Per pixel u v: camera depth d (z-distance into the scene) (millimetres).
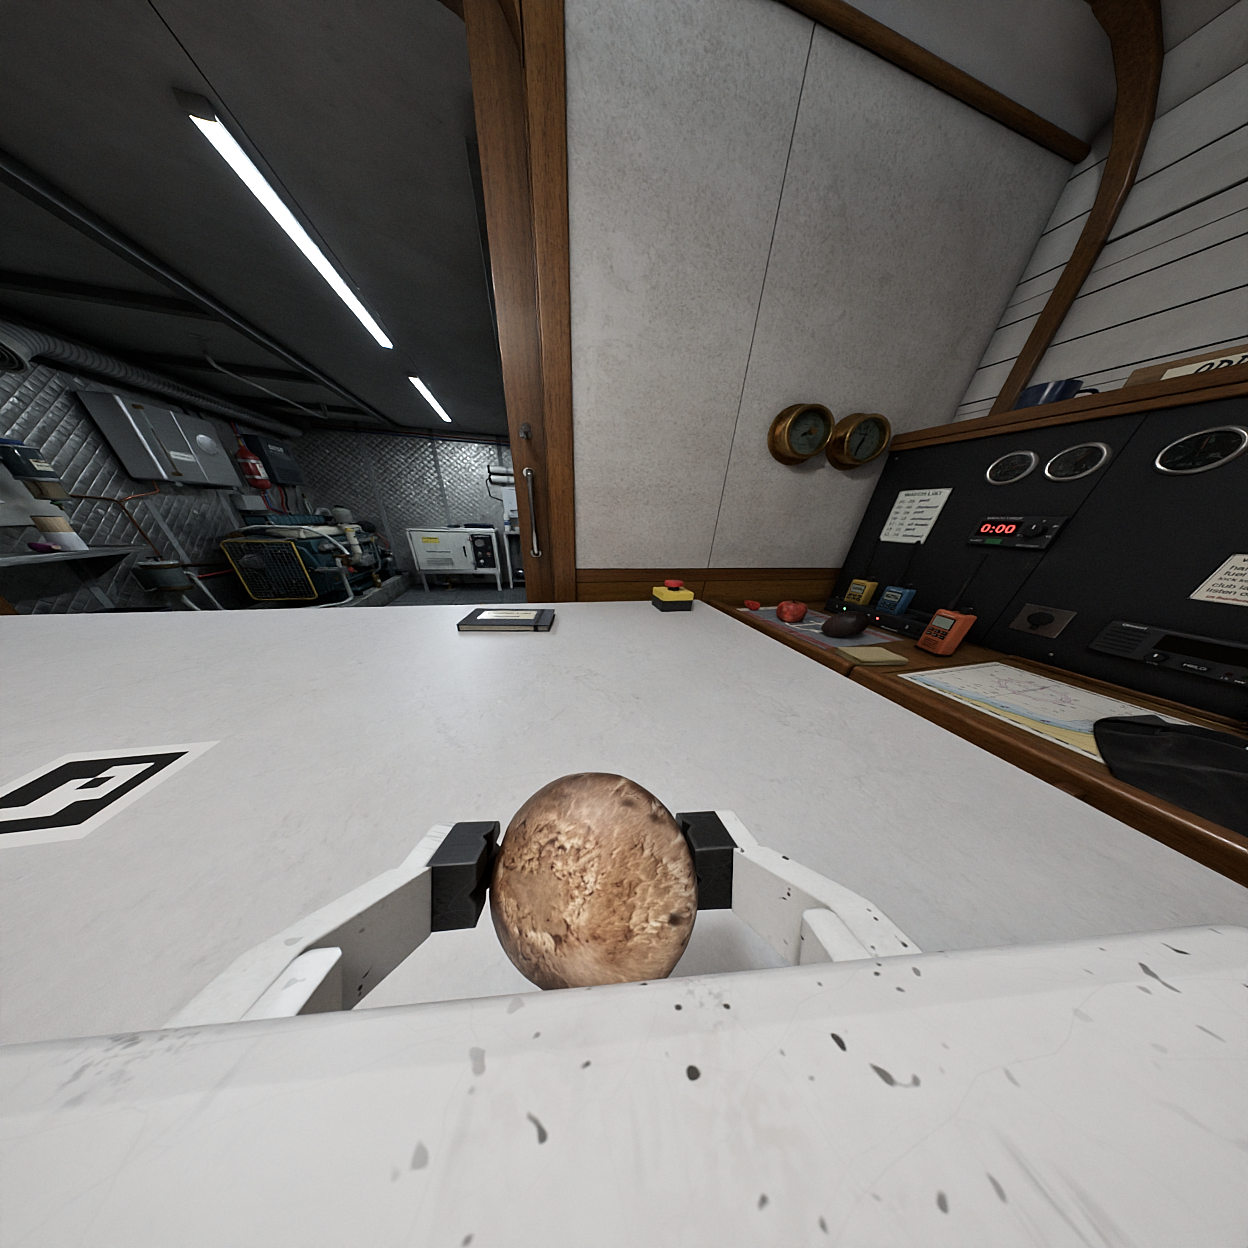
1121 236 620
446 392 2260
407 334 1523
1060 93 584
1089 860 204
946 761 286
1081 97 591
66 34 574
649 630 585
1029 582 657
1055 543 620
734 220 573
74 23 561
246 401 2538
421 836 201
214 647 446
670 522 826
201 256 1087
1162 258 583
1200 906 181
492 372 1902
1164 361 590
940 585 800
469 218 904
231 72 616
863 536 970
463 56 581
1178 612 509
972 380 837
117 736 274
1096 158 637
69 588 1554
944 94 560
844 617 718
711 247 583
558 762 266
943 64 531
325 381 1986
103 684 348
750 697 376
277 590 2527
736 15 465
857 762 280
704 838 75
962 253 687
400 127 694
